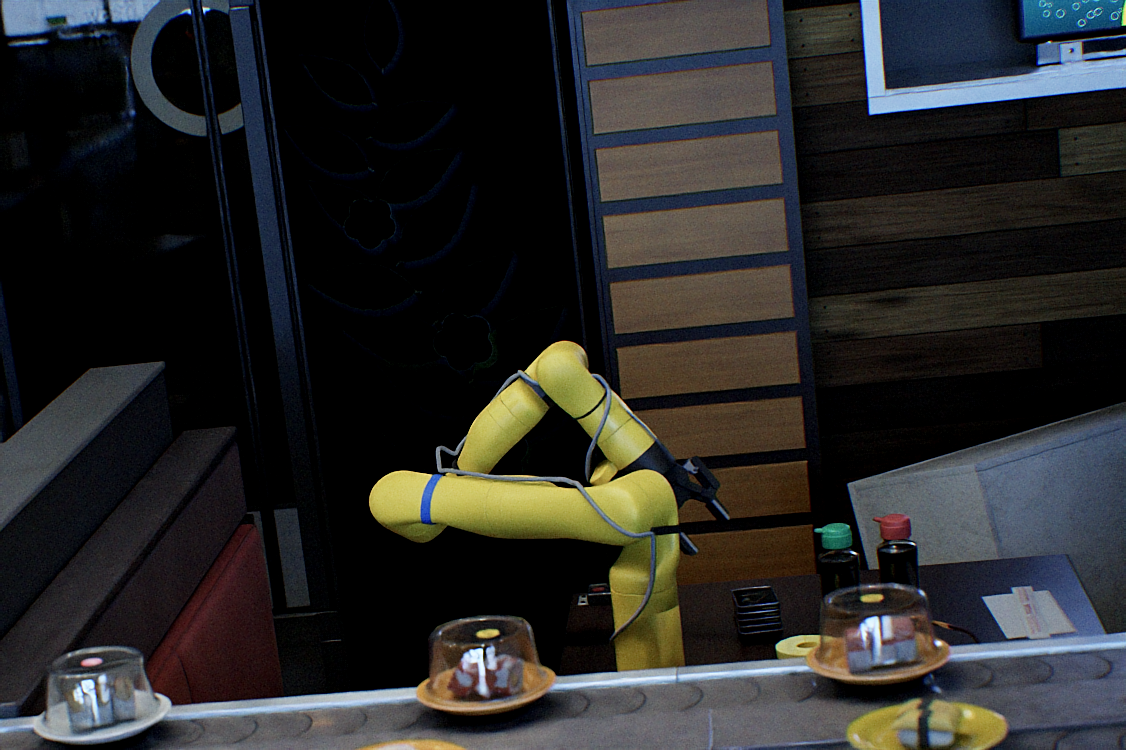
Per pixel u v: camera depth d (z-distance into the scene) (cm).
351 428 551.0
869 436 524.5
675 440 518.9
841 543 372.9
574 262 535.4
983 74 510.5
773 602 372.3
